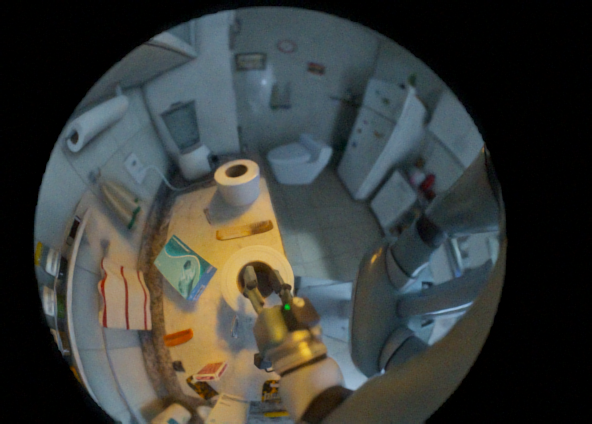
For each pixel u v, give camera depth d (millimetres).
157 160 434
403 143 703
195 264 325
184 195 506
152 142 359
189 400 174
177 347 265
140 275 290
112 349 97
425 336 181
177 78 166
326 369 85
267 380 242
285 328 122
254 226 441
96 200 142
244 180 387
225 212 464
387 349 186
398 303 254
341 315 854
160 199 475
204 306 331
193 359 256
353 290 337
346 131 1684
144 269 340
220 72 218
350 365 828
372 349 211
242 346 289
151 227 410
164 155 486
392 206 1162
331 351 924
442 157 389
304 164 1410
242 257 285
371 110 709
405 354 131
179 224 442
